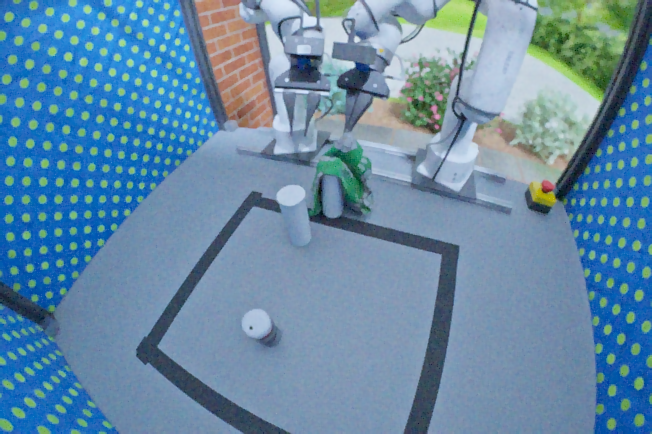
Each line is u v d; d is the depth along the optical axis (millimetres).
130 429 265
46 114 332
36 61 261
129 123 564
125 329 402
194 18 596
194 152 841
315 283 466
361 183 545
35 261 364
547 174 1877
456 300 411
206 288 470
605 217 343
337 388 333
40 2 202
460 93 394
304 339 393
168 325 413
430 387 315
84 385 304
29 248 347
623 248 272
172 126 715
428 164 599
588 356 269
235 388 337
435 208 568
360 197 547
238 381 345
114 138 532
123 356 361
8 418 87
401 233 528
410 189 618
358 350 373
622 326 221
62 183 417
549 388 260
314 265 493
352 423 293
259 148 768
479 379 308
